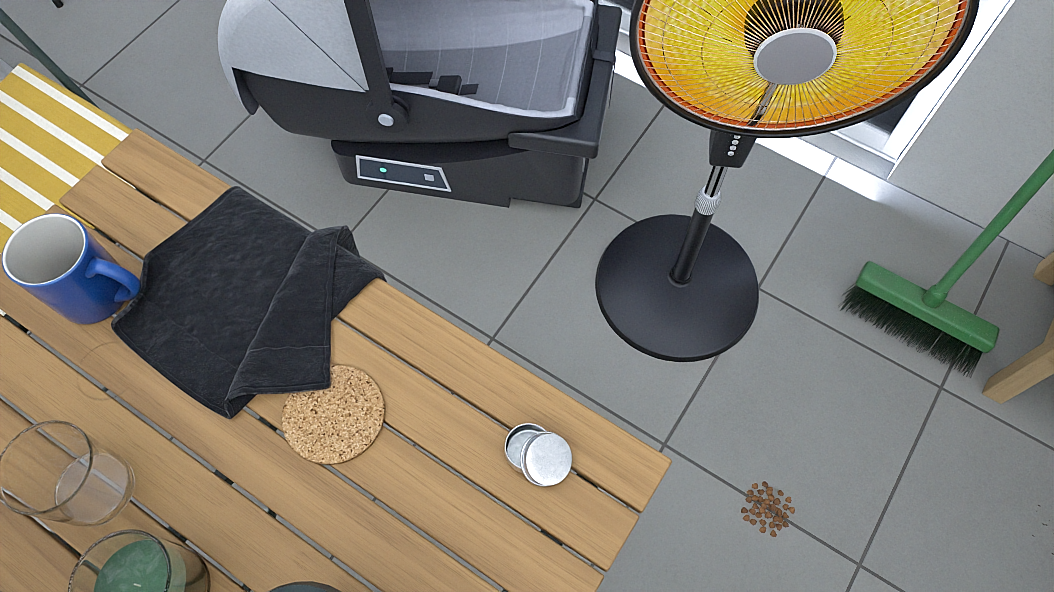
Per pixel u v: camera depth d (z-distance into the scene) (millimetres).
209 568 714
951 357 1587
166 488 746
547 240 1708
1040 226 1626
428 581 709
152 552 668
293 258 847
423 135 1546
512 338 1610
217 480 749
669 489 1477
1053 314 1626
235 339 807
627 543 1435
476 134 1512
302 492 744
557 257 1690
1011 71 1397
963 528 1443
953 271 1439
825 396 1553
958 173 1639
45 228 777
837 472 1489
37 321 821
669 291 1602
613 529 728
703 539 1438
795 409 1542
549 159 1553
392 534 727
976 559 1420
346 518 733
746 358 1588
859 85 969
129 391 787
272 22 1303
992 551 1426
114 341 811
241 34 1344
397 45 1758
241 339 807
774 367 1580
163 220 873
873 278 1534
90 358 803
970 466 1492
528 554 719
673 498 1470
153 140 920
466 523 731
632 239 1676
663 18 908
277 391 774
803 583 1404
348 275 831
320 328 807
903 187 1757
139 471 753
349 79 1400
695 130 1831
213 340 807
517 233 1716
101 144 1214
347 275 831
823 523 1449
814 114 1011
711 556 1425
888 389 1558
